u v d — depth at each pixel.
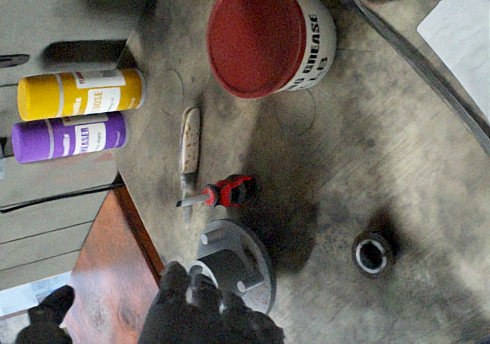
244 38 0.389
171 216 0.665
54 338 0.145
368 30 0.374
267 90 0.378
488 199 0.318
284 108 0.466
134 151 0.717
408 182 0.373
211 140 0.564
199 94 0.567
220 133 0.549
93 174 1.015
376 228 0.406
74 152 0.665
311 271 0.476
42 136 0.609
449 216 0.348
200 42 0.548
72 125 0.647
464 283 0.343
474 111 0.316
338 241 0.442
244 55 0.393
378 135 0.388
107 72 0.624
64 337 0.148
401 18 0.347
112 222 0.895
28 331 0.145
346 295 0.444
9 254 1.121
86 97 0.592
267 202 0.508
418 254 0.375
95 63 0.697
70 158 0.902
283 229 0.497
